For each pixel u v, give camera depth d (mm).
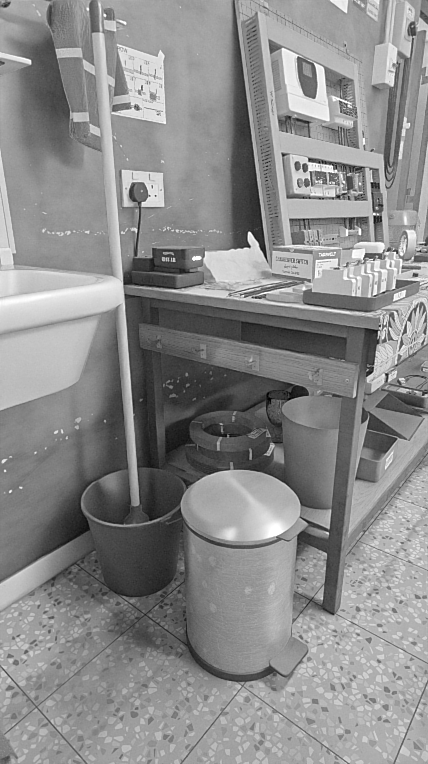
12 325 597
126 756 862
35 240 1050
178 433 1591
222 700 959
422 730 900
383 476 1358
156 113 1231
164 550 1186
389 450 1359
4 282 891
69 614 1170
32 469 1173
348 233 1895
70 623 1145
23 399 687
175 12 1211
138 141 1208
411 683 989
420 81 3562
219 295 1078
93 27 862
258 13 1323
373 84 2125
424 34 3148
